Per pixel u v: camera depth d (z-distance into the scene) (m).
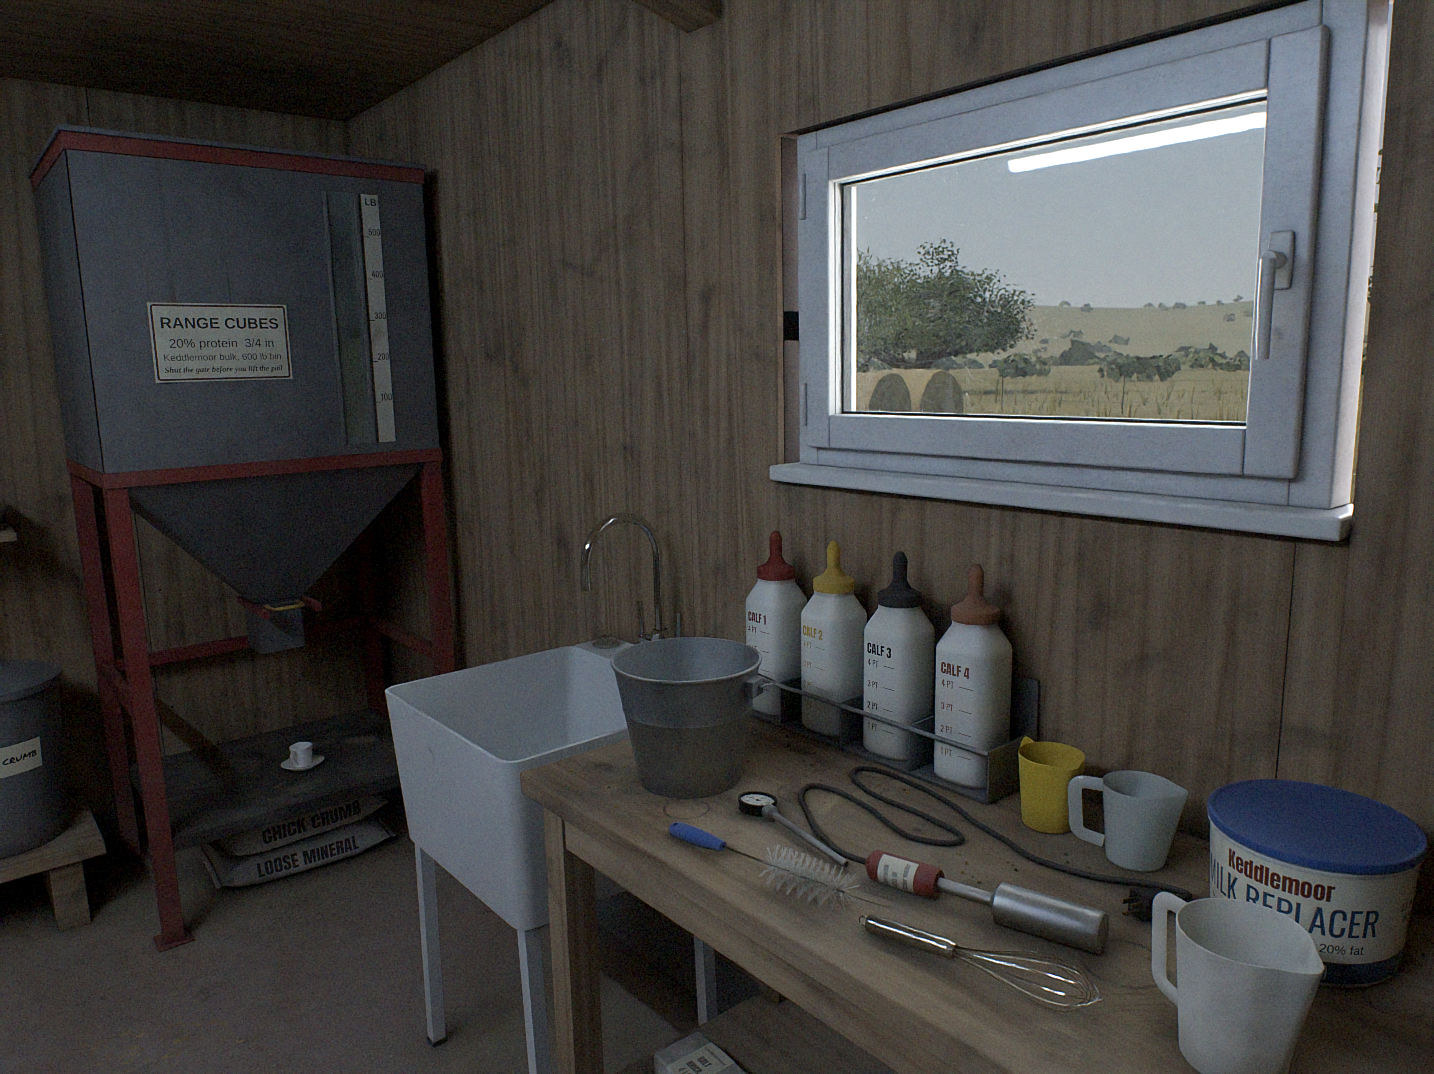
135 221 2.398
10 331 2.840
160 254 2.441
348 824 3.109
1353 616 1.182
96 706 3.097
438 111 2.848
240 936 2.683
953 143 1.535
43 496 2.941
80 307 2.382
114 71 2.744
